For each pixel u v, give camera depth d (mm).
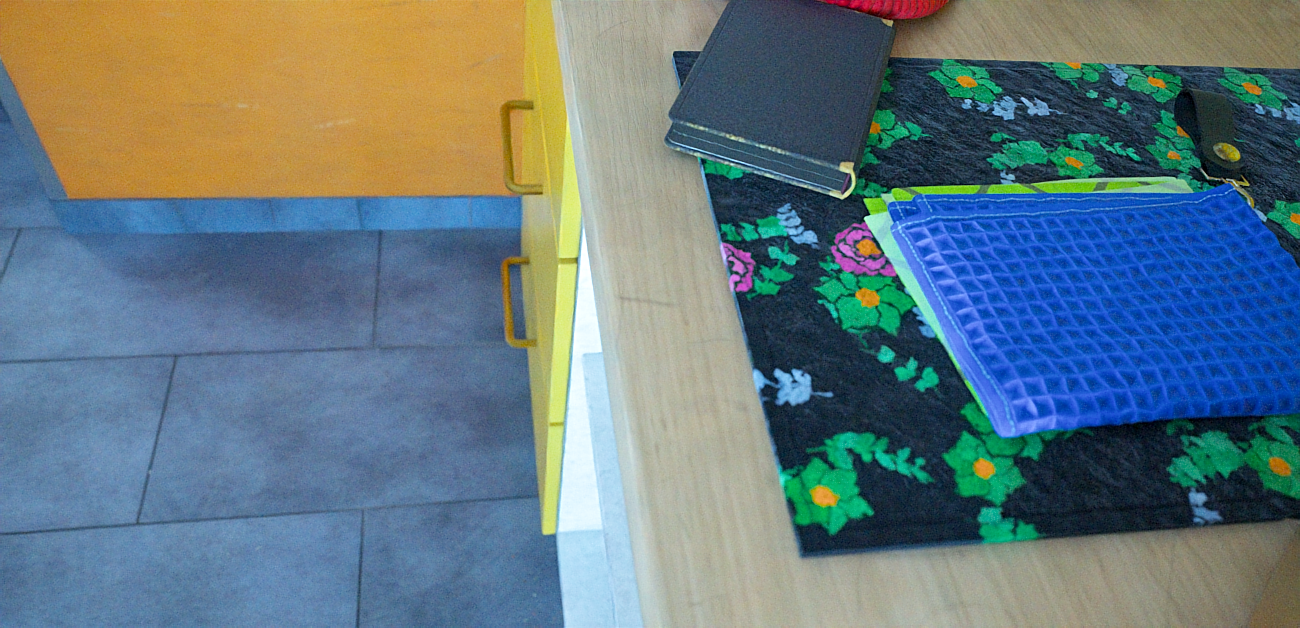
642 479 341
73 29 1294
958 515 342
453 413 1420
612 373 385
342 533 1268
